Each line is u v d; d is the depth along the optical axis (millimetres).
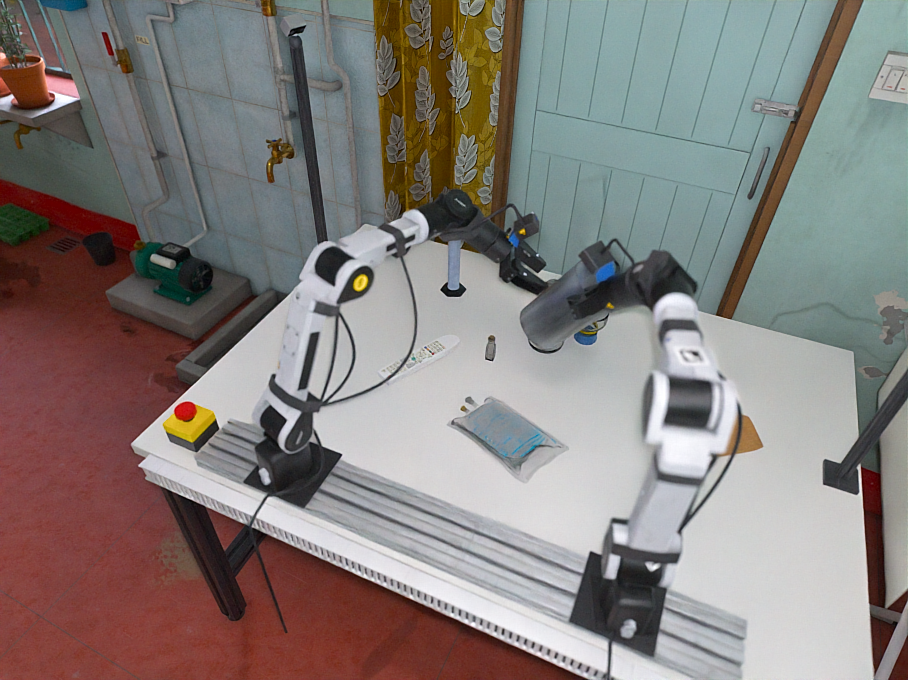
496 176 1914
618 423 1290
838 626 985
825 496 1167
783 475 1201
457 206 1096
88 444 2167
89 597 1764
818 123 1441
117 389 2364
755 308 1784
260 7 1818
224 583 1591
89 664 1632
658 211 1826
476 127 1691
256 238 2574
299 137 2151
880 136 1403
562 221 1987
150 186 2679
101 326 2632
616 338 1490
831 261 1613
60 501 1995
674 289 849
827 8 1371
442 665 1649
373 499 1106
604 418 1300
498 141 1841
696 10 1485
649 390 734
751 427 1254
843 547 1089
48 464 2101
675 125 1662
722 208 1738
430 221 1060
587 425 1284
